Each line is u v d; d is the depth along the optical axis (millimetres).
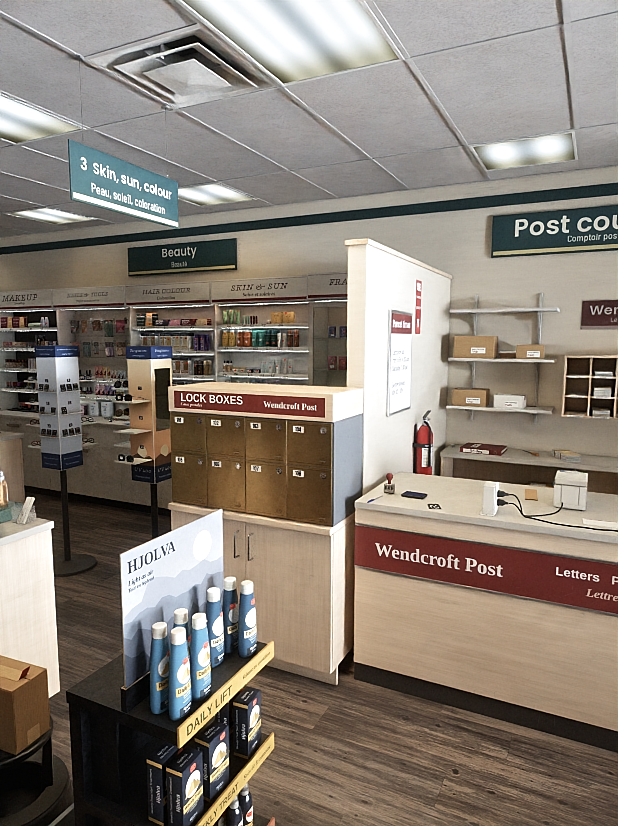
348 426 2790
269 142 3483
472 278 4424
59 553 4600
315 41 2293
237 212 5278
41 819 1811
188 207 5202
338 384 4997
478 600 2564
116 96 2825
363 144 3515
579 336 4140
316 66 2503
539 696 2491
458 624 2617
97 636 3316
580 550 2353
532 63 2484
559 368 4222
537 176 4147
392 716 2614
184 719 1271
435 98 2831
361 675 2879
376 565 2760
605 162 3869
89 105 2935
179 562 1440
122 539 4924
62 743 2437
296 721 2579
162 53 2364
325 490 2677
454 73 2579
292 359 4967
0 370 6620
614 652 2339
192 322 5374
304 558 2761
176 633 1253
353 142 3480
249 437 2831
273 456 2782
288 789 2189
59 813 1872
